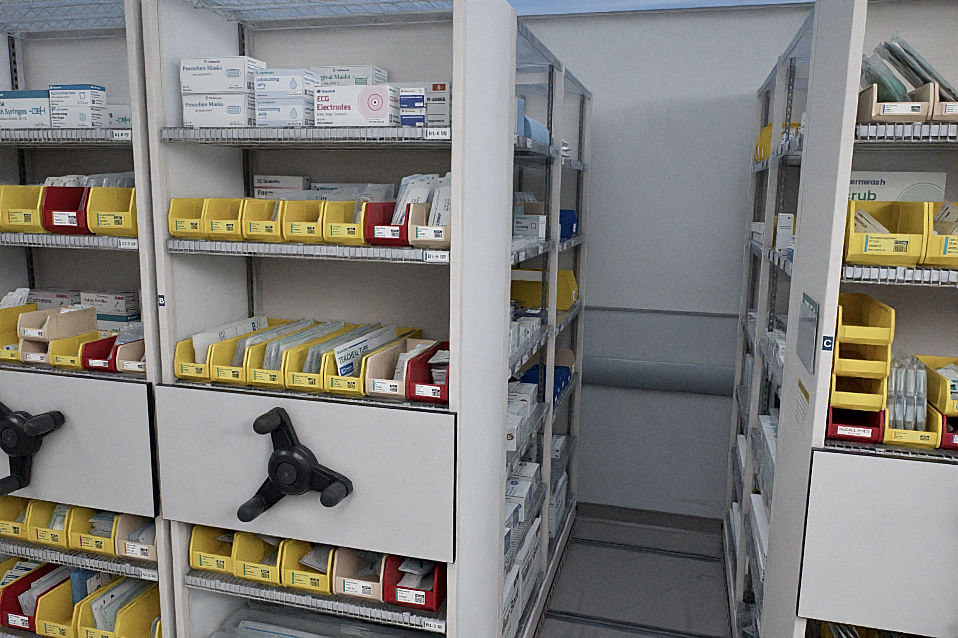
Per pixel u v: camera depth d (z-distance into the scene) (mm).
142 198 1924
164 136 1889
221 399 1921
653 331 4002
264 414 1802
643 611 3338
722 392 3935
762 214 3642
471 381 1883
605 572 3676
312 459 1845
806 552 1586
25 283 2557
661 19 3748
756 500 2869
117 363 2056
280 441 1854
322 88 1775
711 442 4013
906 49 1547
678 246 3899
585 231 3873
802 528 1617
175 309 1995
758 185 3626
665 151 3842
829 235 1522
